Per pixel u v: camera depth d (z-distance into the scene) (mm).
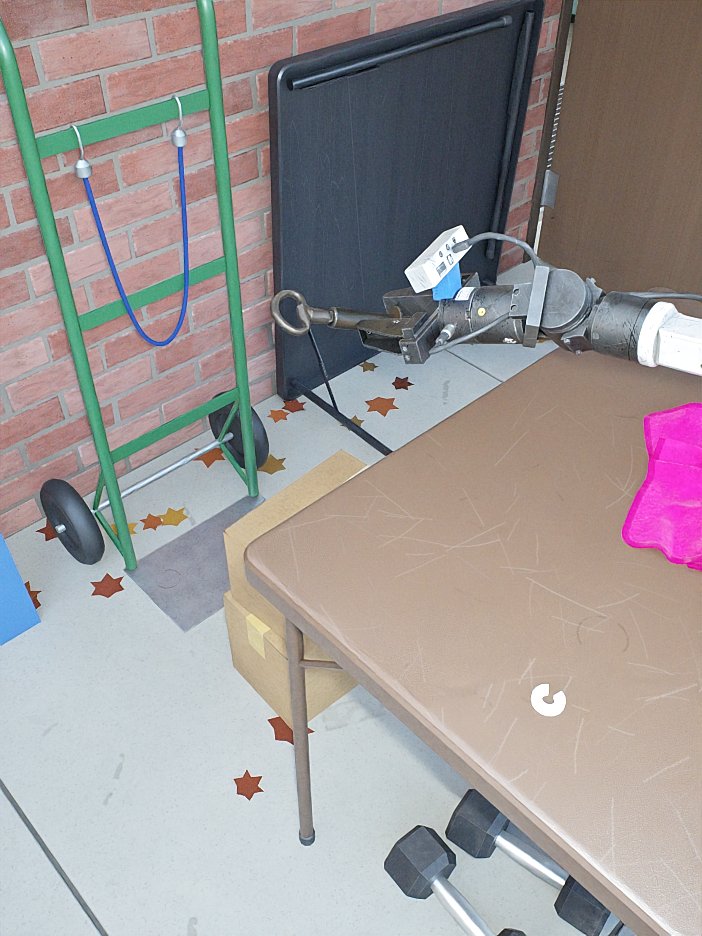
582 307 789
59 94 1515
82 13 1473
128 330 1883
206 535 1945
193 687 1660
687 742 797
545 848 754
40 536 1944
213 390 2156
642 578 941
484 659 862
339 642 880
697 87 2179
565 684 842
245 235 1976
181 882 1392
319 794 1504
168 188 1770
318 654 1498
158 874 1401
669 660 863
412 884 1329
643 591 928
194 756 1554
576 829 736
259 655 1552
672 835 733
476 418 1141
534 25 2192
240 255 1994
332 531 988
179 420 1741
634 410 1157
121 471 2078
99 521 1861
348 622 894
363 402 2312
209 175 1822
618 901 704
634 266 2565
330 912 1361
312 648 1458
